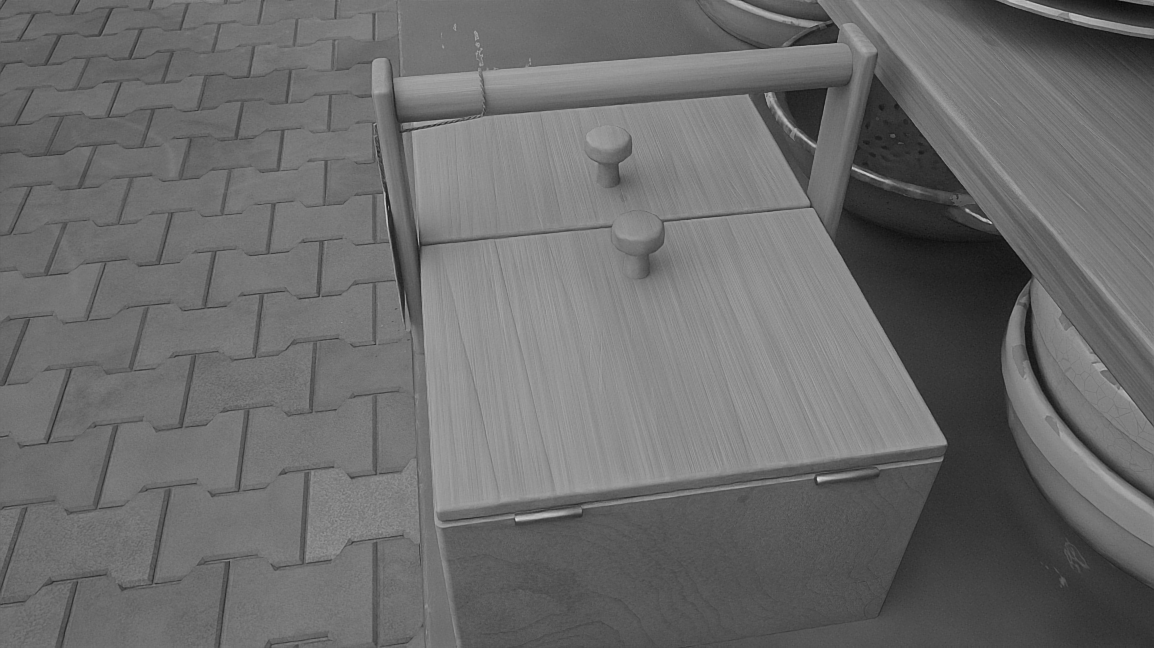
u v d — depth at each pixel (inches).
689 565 14.75
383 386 60.53
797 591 15.84
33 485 54.84
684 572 14.86
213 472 55.50
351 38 95.43
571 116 20.19
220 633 48.24
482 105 14.90
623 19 34.42
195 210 74.34
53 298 66.75
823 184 17.39
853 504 14.30
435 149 19.26
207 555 51.41
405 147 28.28
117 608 49.06
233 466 55.82
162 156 79.91
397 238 16.26
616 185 18.32
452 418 13.99
